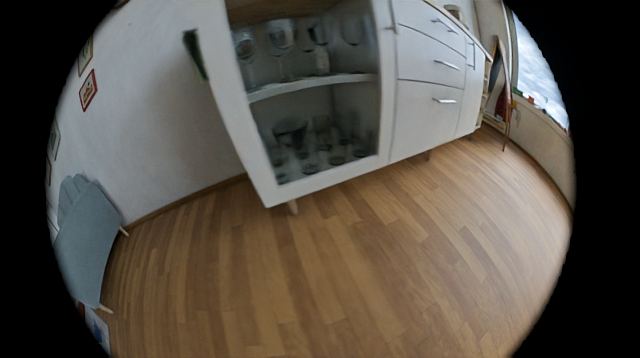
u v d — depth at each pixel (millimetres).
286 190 443
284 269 447
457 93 403
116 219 480
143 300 273
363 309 313
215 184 813
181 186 733
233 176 835
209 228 615
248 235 567
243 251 513
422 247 404
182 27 245
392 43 245
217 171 778
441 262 341
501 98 600
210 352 201
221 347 227
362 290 358
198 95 504
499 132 905
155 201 698
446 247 370
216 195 796
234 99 252
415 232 453
